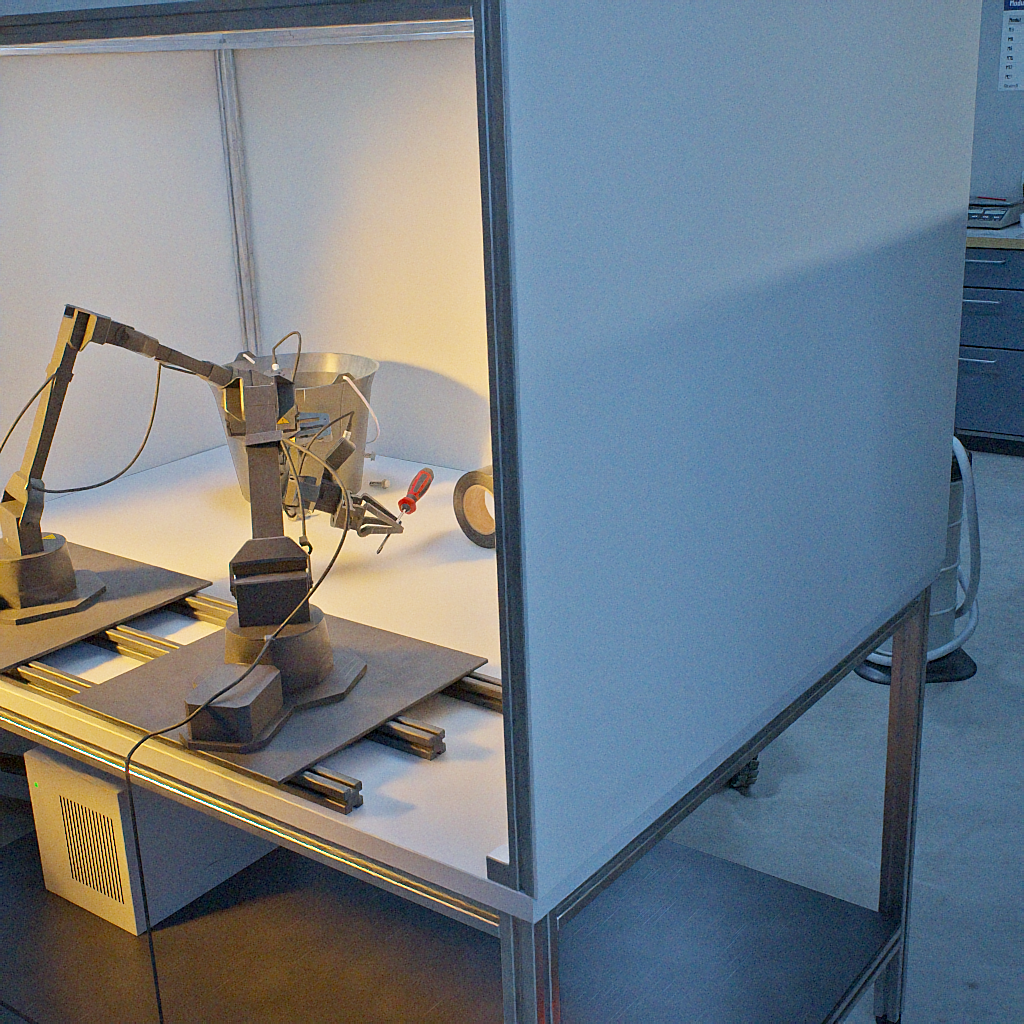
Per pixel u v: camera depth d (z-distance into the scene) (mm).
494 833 1467
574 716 1347
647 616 1433
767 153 1485
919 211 1865
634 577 1399
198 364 2125
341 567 2251
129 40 2604
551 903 1380
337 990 2233
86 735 1762
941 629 3753
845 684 3751
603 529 1335
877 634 2060
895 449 1934
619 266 1284
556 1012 1444
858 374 1784
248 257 2933
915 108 1797
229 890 2514
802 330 1627
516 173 1135
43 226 2553
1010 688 3692
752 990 2195
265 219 2888
